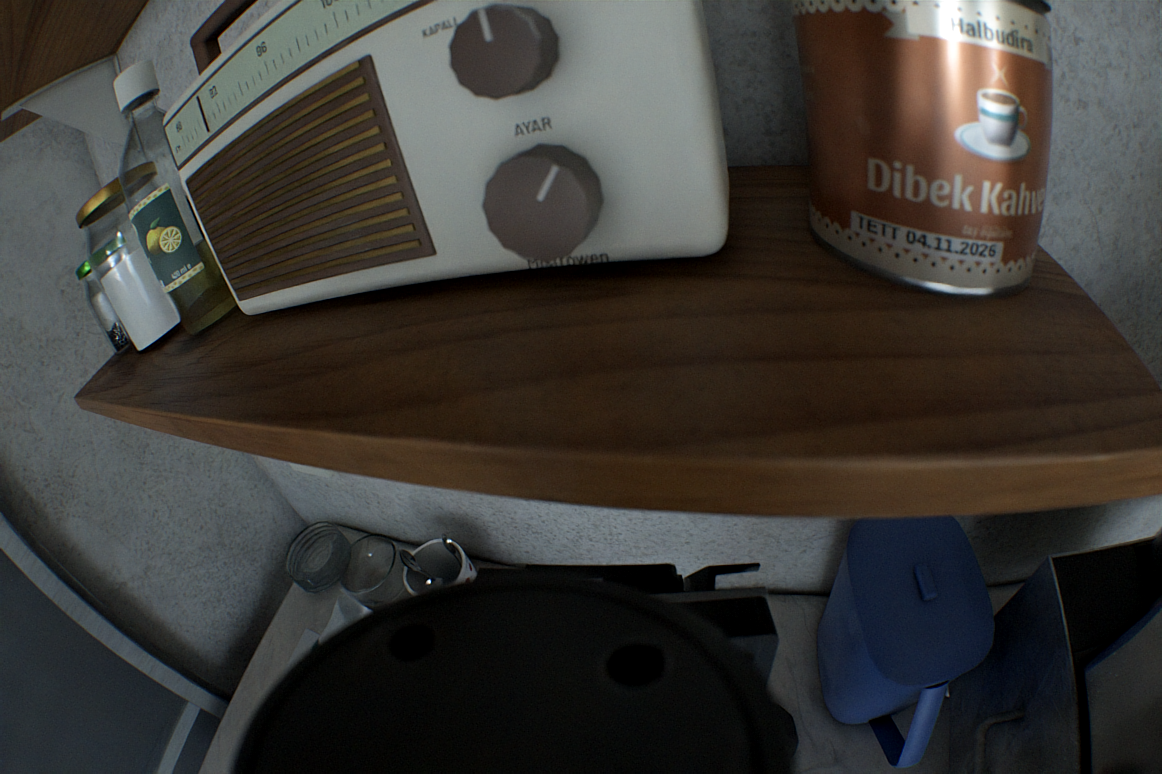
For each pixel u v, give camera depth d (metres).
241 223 0.157
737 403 0.090
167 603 0.457
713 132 0.107
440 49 0.102
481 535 0.560
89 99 0.202
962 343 0.087
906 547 0.298
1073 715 0.117
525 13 0.082
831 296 0.112
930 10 0.060
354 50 0.104
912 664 0.231
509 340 0.126
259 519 0.663
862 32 0.076
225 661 0.537
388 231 0.143
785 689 0.388
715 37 0.181
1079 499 0.061
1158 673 0.064
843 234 0.119
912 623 0.252
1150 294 0.152
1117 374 0.064
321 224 0.148
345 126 0.120
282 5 0.093
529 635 0.052
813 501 0.081
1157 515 0.245
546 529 0.506
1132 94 0.089
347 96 0.114
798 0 0.090
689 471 0.084
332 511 0.675
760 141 0.211
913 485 0.072
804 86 0.111
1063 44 0.102
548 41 0.088
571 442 0.091
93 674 0.271
